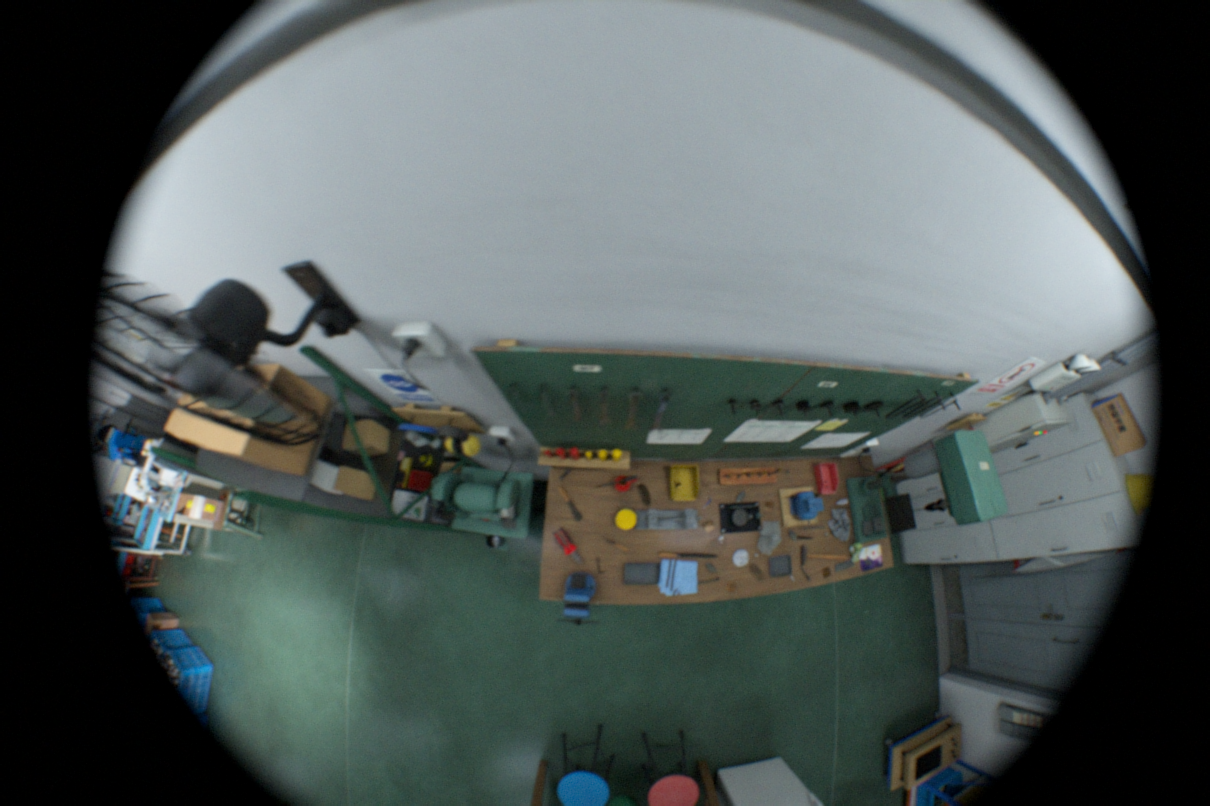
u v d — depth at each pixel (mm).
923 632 1493
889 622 1588
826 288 422
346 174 241
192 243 228
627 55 178
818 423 893
